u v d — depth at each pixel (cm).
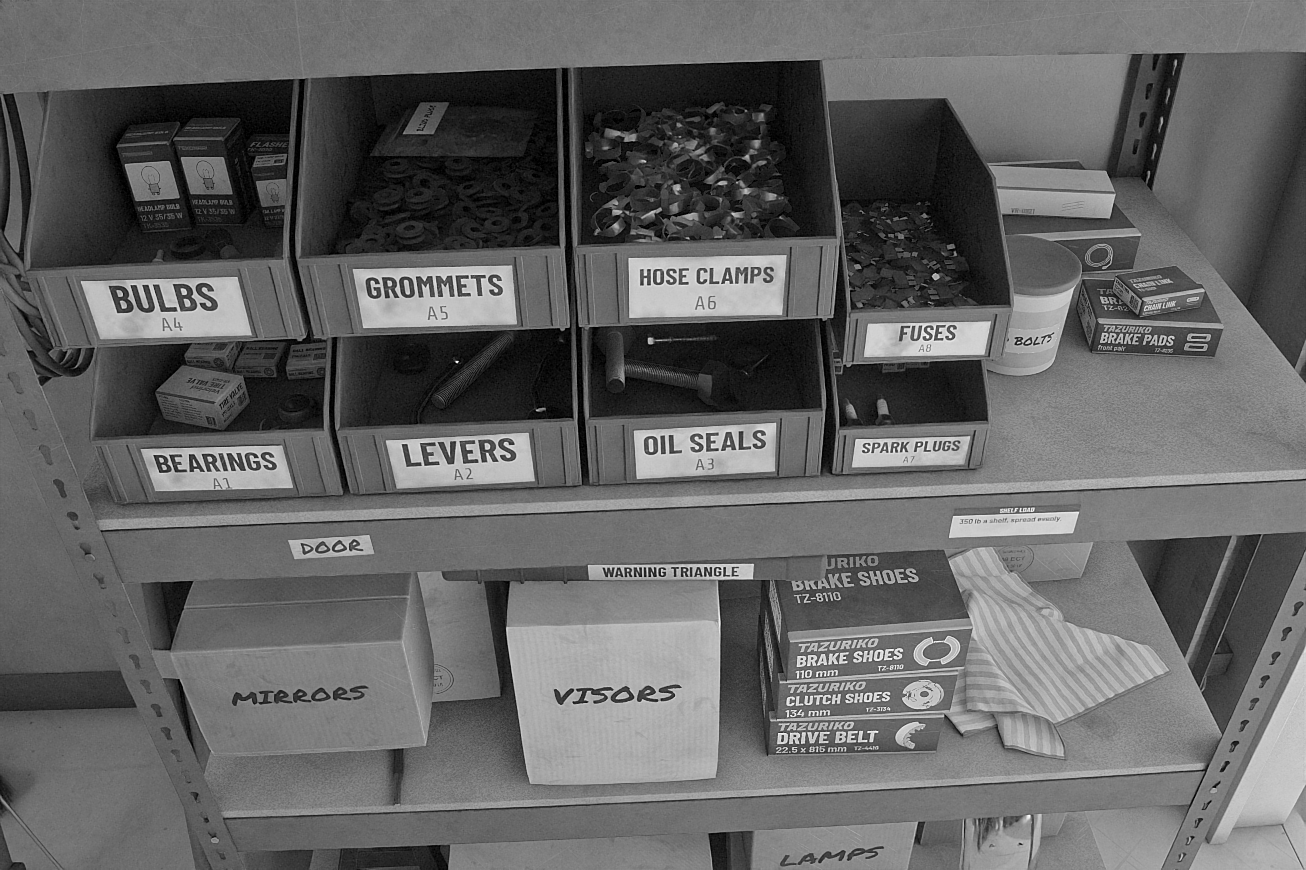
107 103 107.5
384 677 122.6
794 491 107.7
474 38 80.6
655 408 116.5
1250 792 182.1
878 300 105.0
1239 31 82.4
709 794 135.5
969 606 151.2
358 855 174.0
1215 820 188.3
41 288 92.6
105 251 106.3
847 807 138.0
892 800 137.5
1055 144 155.9
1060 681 146.4
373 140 121.2
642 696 126.5
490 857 161.8
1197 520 111.9
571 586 123.8
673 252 93.6
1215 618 174.2
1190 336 121.7
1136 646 149.5
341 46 80.5
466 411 116.6
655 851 162.2
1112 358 123.4
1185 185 160.4
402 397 118.6
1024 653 149.2
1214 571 163.4
